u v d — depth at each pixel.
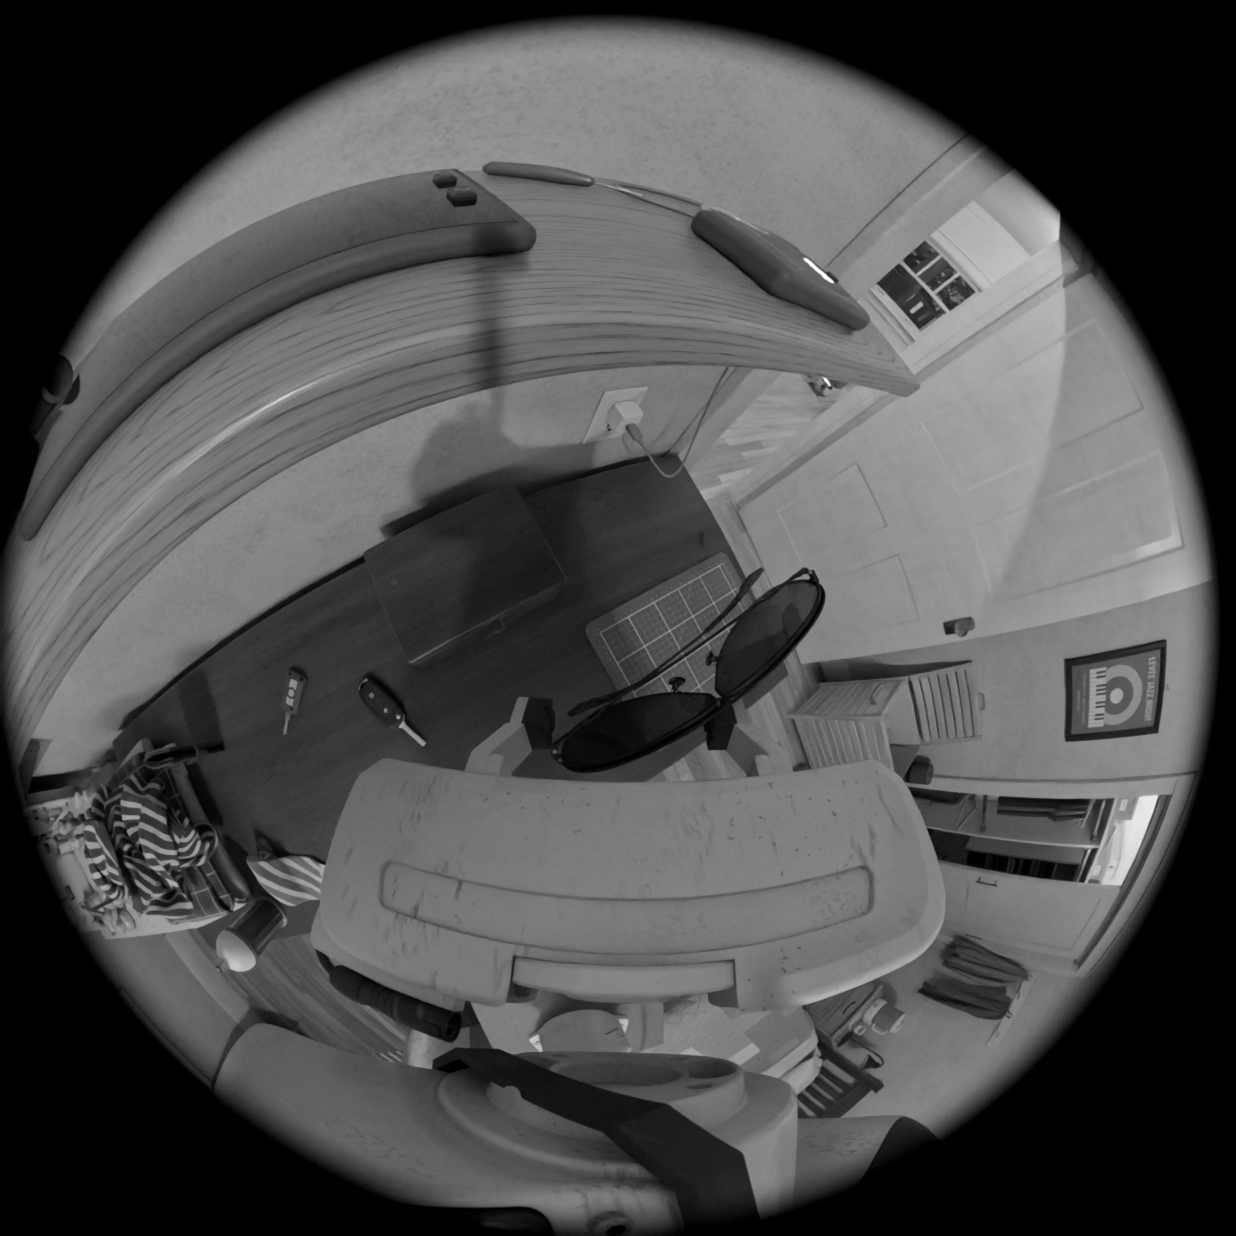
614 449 0.550
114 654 0.131
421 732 0.410
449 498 0.450
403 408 0.058
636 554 0.546
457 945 0.058
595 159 0.080
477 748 0.123
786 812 0.087
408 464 0.331
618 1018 0.362
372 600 0.416
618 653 0.508
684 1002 0.704
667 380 0.401
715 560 0.589
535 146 0.061
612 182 0.095
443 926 0.063
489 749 0.122
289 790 0.327
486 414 0.324
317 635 0.382
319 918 0.061
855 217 0.119
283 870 0.275
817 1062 0.681
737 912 0.066
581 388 0.354
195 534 0.173
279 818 0.310
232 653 0.324
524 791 0.099
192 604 0.232
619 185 0.087
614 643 0.509
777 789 0.094
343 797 0.356
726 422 0.571
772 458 1.426
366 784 0.097
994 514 0.604
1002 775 0.809
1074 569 0.366
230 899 0.201
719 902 0.070
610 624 0.512
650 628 0.530
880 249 0.148
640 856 0.081
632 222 0.077
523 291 0.052
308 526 0.307
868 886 0.063
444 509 0.470
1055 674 0.546
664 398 0.446
